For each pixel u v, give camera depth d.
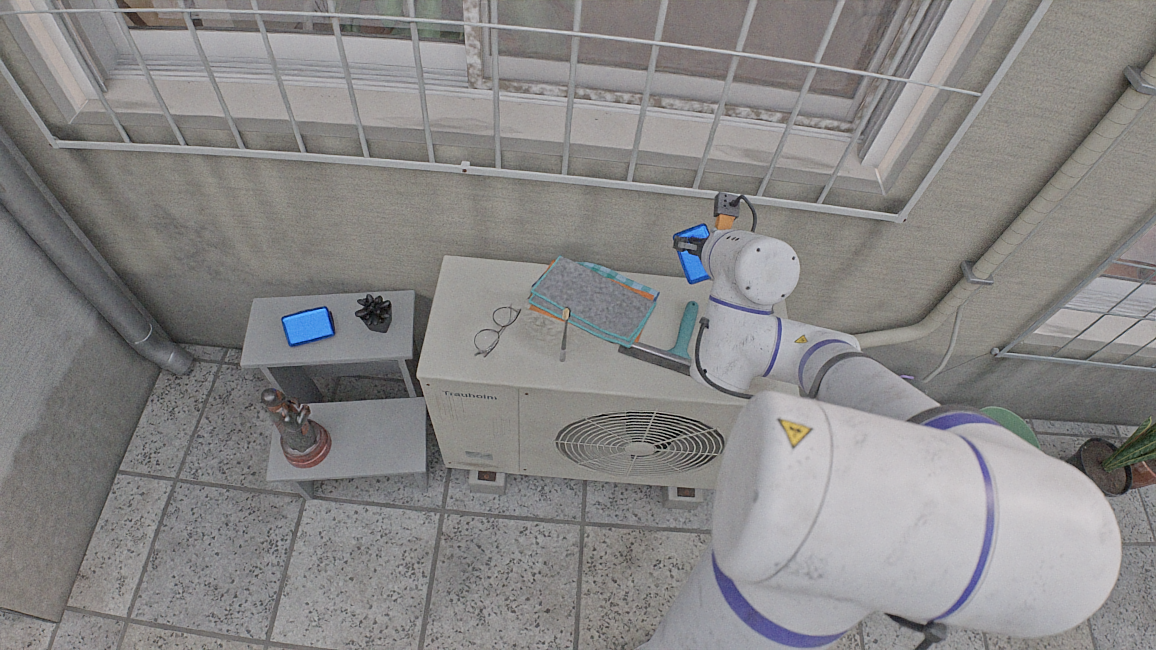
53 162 1.250
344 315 1.446
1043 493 0.361
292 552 1.606
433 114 1.228
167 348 1.739
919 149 1.111
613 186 1.228
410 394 1.605
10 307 1.245
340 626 1.515
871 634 1.601
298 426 1.334
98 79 1.182
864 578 0.359
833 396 0.727
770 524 0.356
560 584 1.622
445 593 1.586
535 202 1.305
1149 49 0.872
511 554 1.656
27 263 1.284
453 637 1.528
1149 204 1.157
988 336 1.618
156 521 1.607
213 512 1.638
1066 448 1.968
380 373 1.754
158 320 1.810
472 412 1.355
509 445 1.505
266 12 0.932
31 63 1.032
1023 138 1.062
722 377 0.940
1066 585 0.344
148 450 1.715
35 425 1.346
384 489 1.724
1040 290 1.432
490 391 1.263
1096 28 0.860
